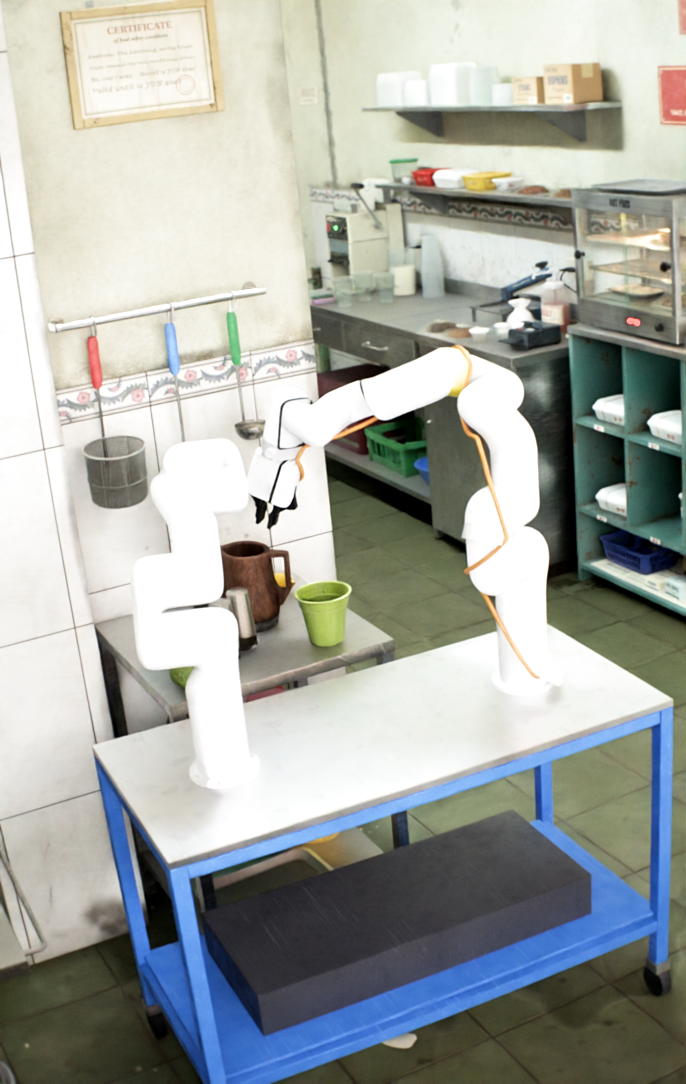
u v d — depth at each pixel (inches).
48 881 118.04
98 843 119.37
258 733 99.64
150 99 109.44
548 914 103.98
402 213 240.26
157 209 112.77
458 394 98.79
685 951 113.30
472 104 198.67
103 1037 109.46
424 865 108.20
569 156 192.94
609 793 139.22
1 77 97.26
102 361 114.33
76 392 113.89
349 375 243.66
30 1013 112.99
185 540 91.97
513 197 193.17
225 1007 99.24
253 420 120.26
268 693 117.55
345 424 104.97
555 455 189.34
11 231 101.05
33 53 104.11
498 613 101.09
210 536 92.51
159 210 112.87
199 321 117.41
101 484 116.89
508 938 102.91
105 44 106.33
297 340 122.29
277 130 115.68
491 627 181.58
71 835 117.88
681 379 163.05
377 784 91.19
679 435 168.65
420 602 191.91
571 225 196.76
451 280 230.02
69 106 106.75
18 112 104.97
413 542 214.88
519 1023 106.96
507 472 96.37
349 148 251.62
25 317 103.46
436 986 99.53
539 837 110.41
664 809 101.57
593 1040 104.01
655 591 180.76
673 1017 105.40
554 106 176.93
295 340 122.20
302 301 121.43
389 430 235.56
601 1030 105.03
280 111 115.30
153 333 115.75
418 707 101.28
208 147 113.26
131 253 112.82
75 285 111.35
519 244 210.25
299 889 106.55
